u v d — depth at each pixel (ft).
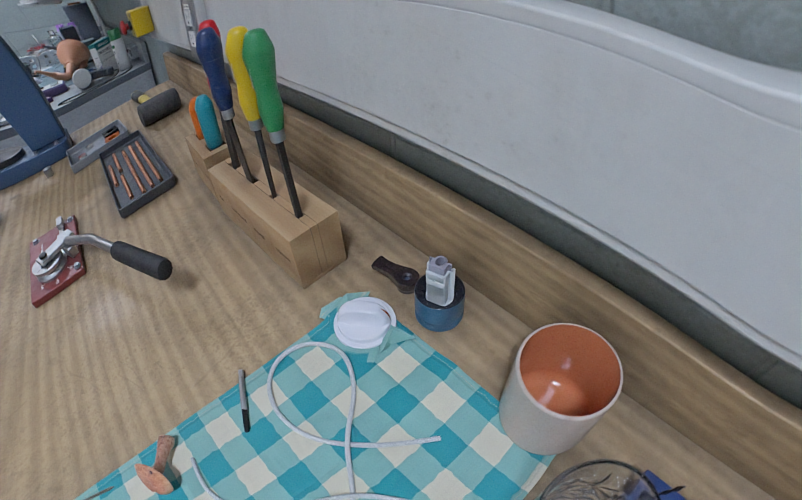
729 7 0.481
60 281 1.430
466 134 0.917
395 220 1.535
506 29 0.682
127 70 3.973
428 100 0.946
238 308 1.366
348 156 1.542
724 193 0.523
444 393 1.122
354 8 0.939
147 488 0.884
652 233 0.680
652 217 0.664
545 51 0.651
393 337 1.232
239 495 0.906
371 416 1.083
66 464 0.910
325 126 1.631
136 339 1.268
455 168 1.259
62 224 1.689
